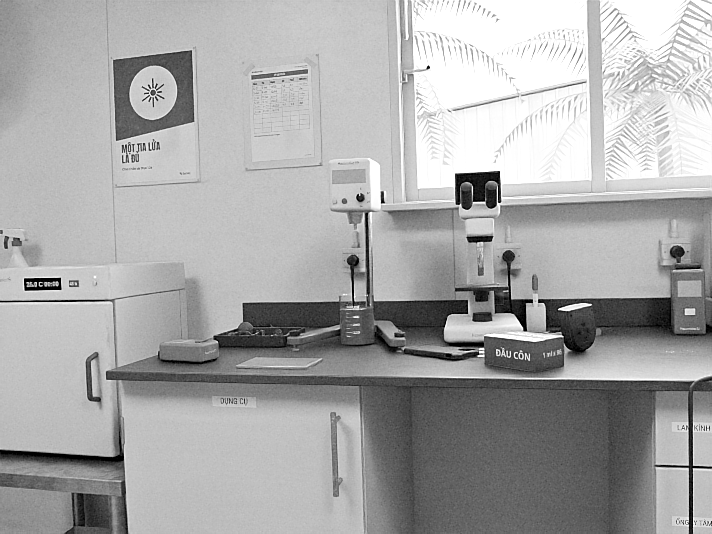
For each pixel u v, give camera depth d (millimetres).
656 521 1177
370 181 1590
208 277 2134
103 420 1691
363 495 1314
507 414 1843
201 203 2131
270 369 1345
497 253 1873
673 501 1168
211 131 2113
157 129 2153
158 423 1412
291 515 1346
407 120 1997
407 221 1971
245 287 2104
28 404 1746
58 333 1714
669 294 1802
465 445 1874
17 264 2185
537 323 1759
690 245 1785
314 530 1335
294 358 1435
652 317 1797
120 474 1605
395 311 1970
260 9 2058
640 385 1128
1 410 1769
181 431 1399
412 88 1990
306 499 1337
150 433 1418
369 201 1590
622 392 1528
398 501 1676
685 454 1160
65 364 1713
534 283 1763
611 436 1724
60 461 1717
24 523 2347
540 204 1808
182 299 2054
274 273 2079
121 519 1609
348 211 1619
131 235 2197
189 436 1395
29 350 1739
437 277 1955
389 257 1988
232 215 2106
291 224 2059
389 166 1978
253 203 2087
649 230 1809
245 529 1372
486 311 1734
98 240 2228
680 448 1162
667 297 1790
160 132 2151
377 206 1658
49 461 1719
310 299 2053
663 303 1789
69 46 2229
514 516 1848
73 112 2234
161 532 1421
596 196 1756
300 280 2059
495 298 1748
